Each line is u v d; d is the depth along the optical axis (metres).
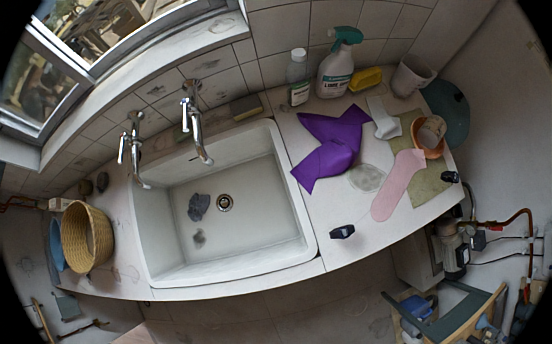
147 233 0.546
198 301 1.221
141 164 0.563
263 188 0.760
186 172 0.697
